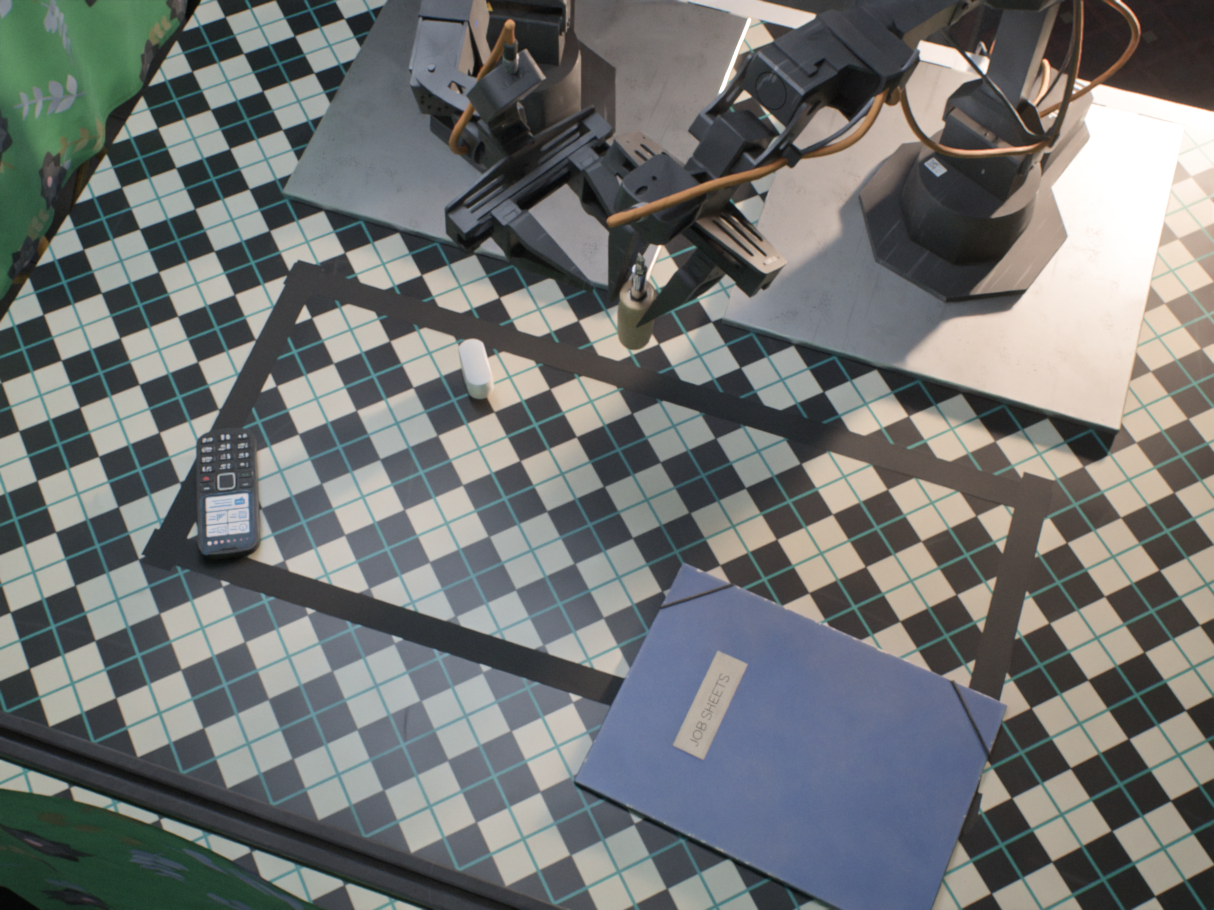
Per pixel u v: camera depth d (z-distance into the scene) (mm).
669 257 1567
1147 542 1417
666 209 971
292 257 1566
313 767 1315
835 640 1361
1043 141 1398
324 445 1463
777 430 1472
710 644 1359
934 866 1268
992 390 1481
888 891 1258
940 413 1481
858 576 1400
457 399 1487
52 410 1480
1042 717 1338
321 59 1691
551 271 1139
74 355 1510
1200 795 1306
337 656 1362
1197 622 1380
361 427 1472
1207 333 1525
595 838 1287
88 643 1368
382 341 1518
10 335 1520
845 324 1516
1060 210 1583
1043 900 1264
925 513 1430
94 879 894
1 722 740
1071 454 1460
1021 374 1490
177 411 1480
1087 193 1593
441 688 1348
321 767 1315
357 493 1439
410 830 1289
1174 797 1305
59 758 732
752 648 1358
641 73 1669
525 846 1283
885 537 1419
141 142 1635
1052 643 1370
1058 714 1339
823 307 1526
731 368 1505
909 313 1523
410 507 1432
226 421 1475
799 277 1543
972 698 1336
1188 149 1633
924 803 1293
